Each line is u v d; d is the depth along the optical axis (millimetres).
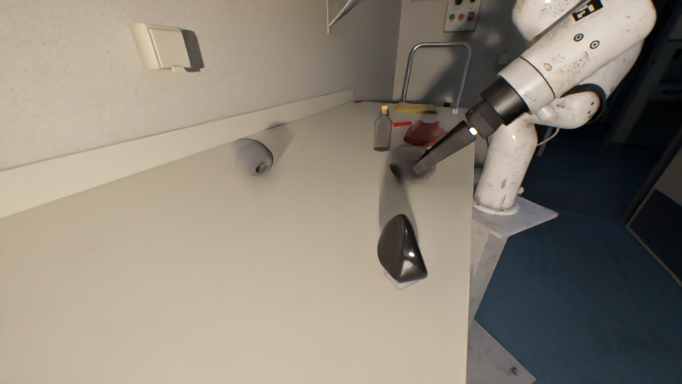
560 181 2446
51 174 374
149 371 174
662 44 2852
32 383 168
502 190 607
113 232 314
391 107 1124
